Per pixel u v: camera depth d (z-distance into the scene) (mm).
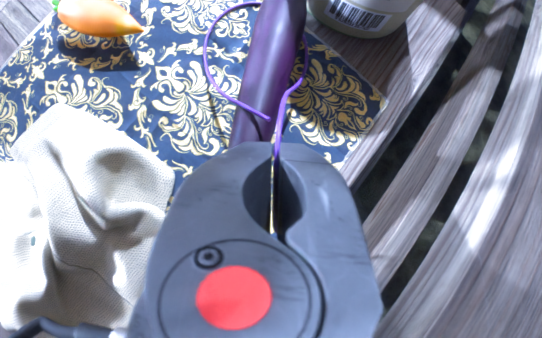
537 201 122
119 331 79
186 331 58
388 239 296
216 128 263
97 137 223
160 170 240
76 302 225
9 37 965
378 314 62
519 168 122
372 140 286
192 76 265
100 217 205
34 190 221
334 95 284
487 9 1418
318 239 82
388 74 298
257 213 132
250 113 226
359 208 1136
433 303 115
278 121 163
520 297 115
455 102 375
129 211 220
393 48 303
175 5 270
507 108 158
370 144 285
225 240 81
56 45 246
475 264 112
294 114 276
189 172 256
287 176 125
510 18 375
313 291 68
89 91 248
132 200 243
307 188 102
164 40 264
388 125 291
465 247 121
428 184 308
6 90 232
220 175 109
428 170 321
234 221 87
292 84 278
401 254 295
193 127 260
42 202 197
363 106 288
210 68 268
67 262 210
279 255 77
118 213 214
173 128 257
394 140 1192
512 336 112
